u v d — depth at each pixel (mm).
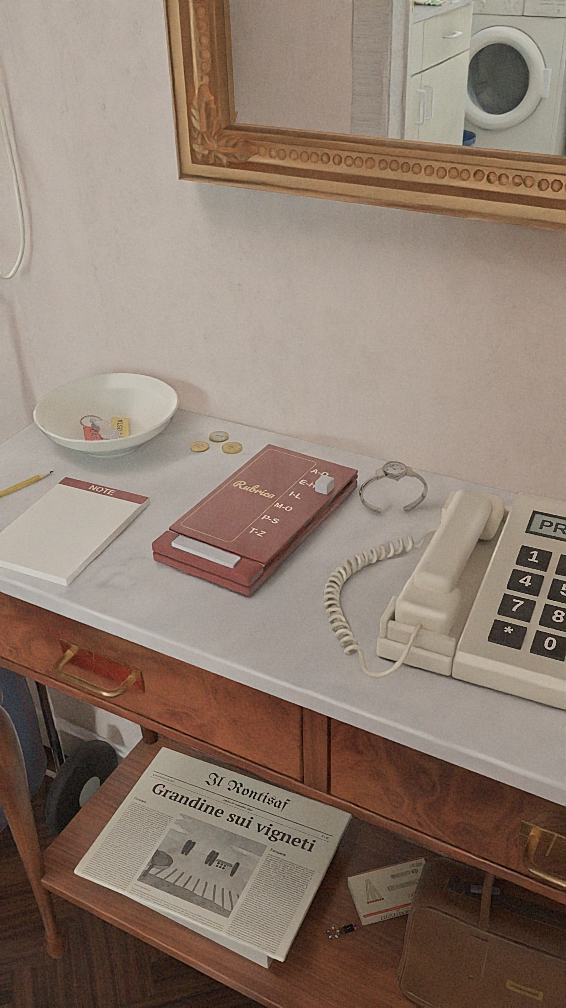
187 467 1059
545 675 738
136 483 1034
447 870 1090
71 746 1731
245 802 1361
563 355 902
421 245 915
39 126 1062
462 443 1007
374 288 963
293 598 868
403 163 863
